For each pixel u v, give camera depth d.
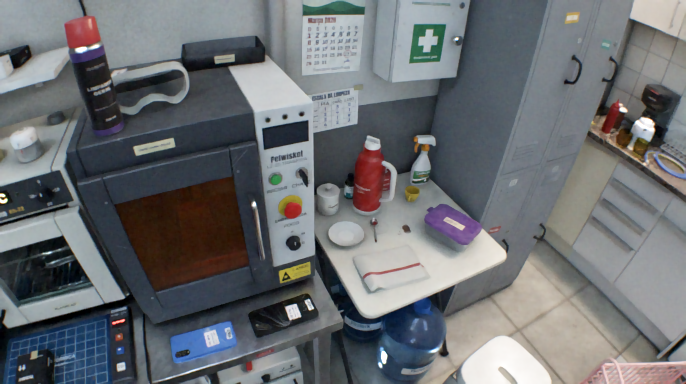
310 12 1.011
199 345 0.795
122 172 0.554
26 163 0.611
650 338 1.669
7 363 0.672
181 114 0.603
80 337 0.771
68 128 0.729
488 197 1.301
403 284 1.097
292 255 0.886
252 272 0.832
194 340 0.804
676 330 1.461
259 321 0.861
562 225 2.103
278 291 0.948
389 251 1.201
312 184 0.779
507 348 1.218
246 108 0.625
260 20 0.966
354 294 1.063
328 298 0.939
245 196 0.695
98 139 0.531
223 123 0.606
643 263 1.619
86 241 0.694
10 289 0.739
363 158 1.215
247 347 0.812
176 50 0.912
